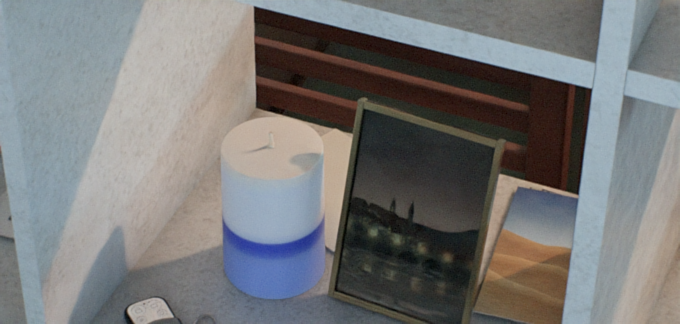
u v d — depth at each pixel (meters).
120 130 1.191
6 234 1.295
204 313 1.235
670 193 1.157
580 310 0.954
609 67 0.849
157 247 1.290
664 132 1.044
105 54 1.138
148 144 1.242
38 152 1.085
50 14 1.053
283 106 1.711
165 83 1.242
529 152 1.606
